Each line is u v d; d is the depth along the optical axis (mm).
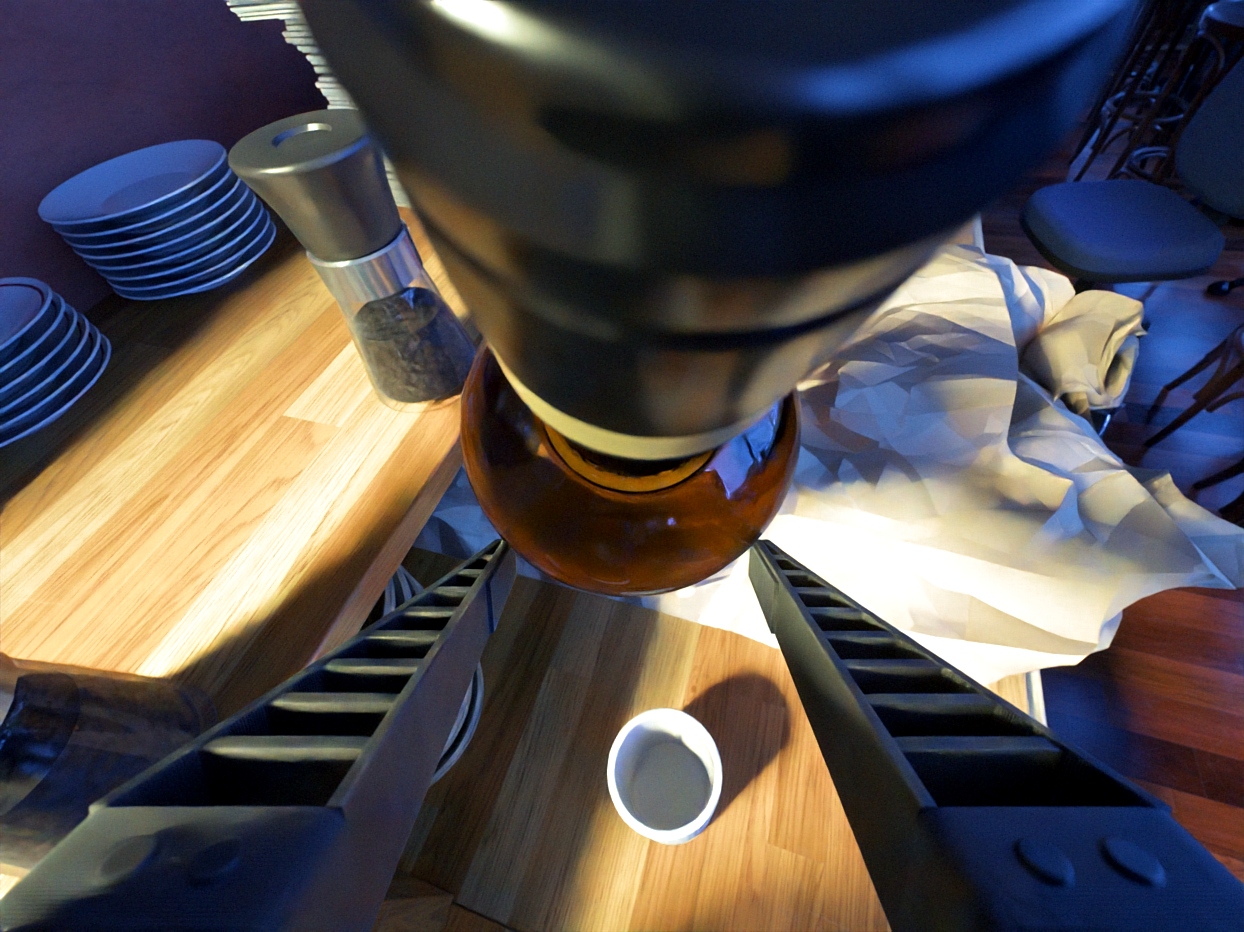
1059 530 324
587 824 412
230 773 67
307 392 322
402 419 300
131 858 52
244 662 220
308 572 244
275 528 261
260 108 502
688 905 377
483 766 443
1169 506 348
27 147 363
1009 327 380
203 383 337
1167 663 1332
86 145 391
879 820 67
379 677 84
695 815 401
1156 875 50
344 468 281
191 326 378
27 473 301
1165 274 1530
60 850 53
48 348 314
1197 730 1240
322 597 235
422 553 577
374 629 94
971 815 57
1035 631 364
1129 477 352
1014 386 330
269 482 280
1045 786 68
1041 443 361
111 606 242
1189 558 309
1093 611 328
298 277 406
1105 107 2519
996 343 364
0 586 255
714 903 376
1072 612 336
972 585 366
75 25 374
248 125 495
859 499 399
